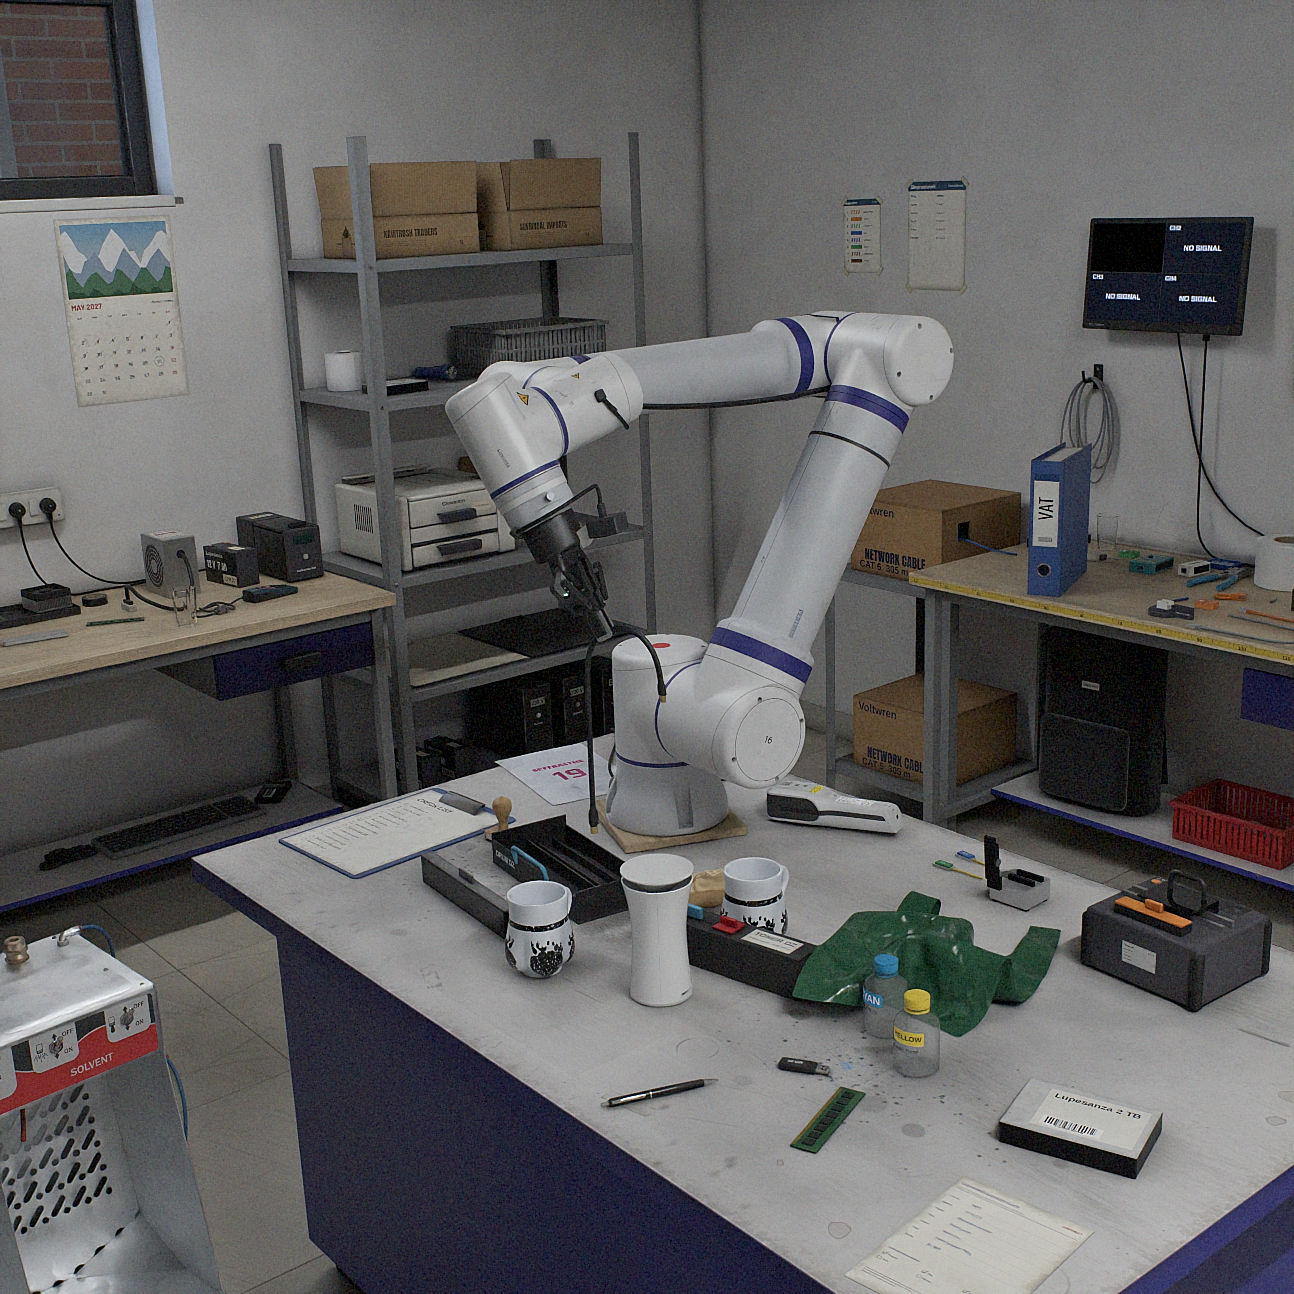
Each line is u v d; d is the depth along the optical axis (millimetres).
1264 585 3799
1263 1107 1792
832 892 2371
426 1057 2280
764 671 2387
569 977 2147
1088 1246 1572
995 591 3881
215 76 4196
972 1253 1568
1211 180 3905
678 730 2437
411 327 4702
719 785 2615
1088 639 4133
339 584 4191
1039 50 4201
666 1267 1905
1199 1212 1617
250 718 4616
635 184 4551
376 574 4375
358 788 4693
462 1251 2318
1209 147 3891
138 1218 2213
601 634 2133
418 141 4601
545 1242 2121
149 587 4191
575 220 4565
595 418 2145
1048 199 4272
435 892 2423
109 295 4131
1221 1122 1767
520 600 5138
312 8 4326
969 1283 1526
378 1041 2392
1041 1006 2026
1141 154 4035
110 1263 2162
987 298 4491
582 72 4904
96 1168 2183
